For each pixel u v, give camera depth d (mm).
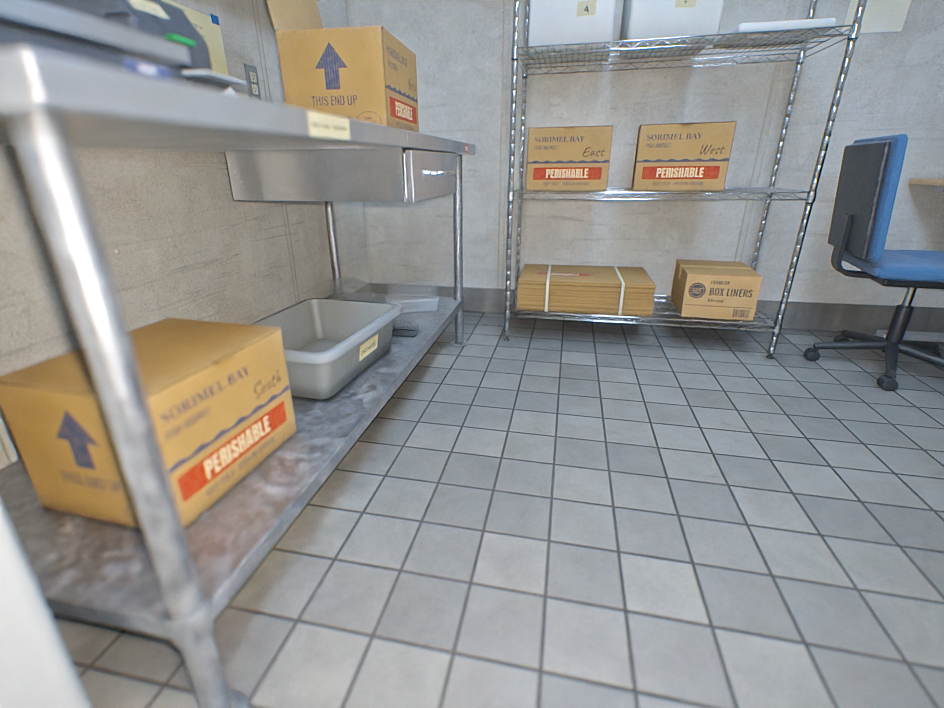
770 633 884
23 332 1066
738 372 1979
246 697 784
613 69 2241
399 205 2696
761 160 2246
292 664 834
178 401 785
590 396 1784
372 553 1069
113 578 728
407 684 800
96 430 760
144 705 775
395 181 1280
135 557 767
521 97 2366
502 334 2447
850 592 967
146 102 470
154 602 687
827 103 2118
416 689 793
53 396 758
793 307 2445
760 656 843
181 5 1413
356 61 1279
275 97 1880
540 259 2634
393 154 1255
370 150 1264
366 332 1352
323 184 1326
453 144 1656
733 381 1898
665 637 876
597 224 2504
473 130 2469
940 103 2039
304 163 1316
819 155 1814
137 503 579
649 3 1807
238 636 885
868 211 1716
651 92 2242
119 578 728
